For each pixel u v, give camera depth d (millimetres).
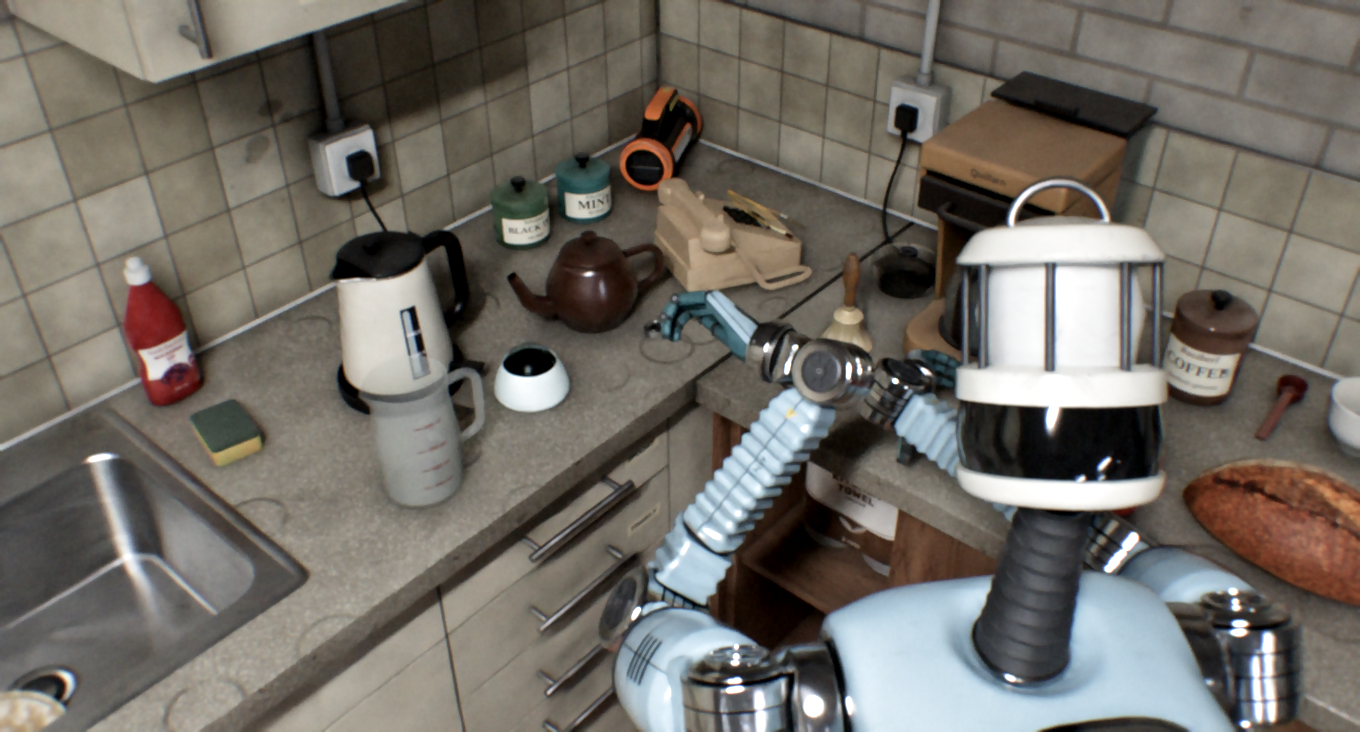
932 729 835
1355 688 1252
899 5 1915
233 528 1453
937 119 1909
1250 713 953
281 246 1806
